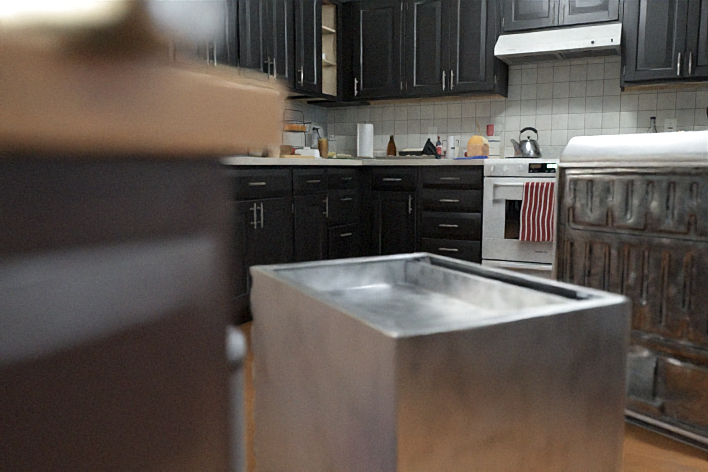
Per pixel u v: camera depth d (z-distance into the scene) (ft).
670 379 6.057
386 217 13.765
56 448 0.886
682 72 11.586
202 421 1.182
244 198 10.083
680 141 5.888
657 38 11.724
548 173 11.881
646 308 6.195
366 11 14.500
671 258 5.944
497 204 12.398
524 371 3.346
